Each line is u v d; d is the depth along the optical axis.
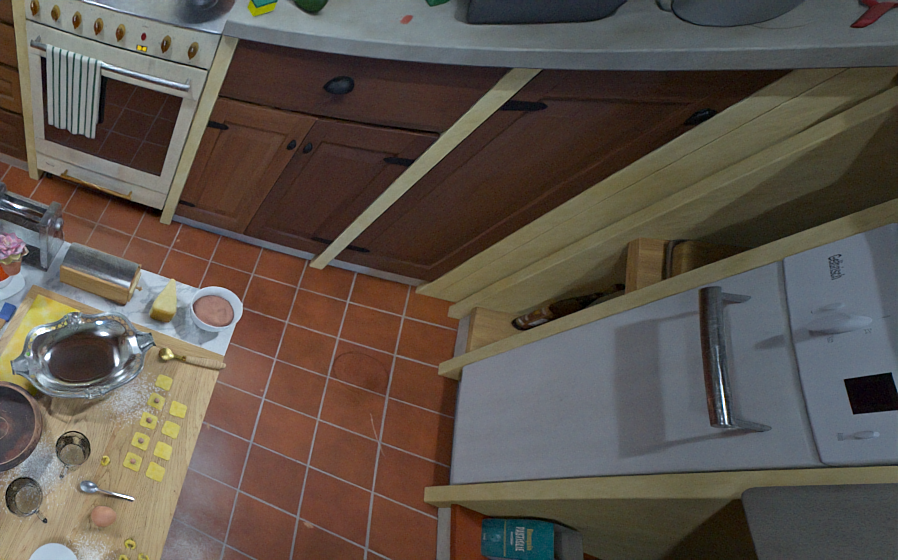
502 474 1.436
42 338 0.908
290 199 1.878
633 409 1.247
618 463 1.217
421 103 1.466
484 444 1.532
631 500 1.178
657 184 1.488
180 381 0.912
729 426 1.067
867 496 0.934
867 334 1.039
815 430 1.019
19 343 0.958
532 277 1.724
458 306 1.962
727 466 1.079
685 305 1.281
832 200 1.369
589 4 1.289
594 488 1.233
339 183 1.748
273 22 1.430
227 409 1.809
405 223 1.793
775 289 1.172
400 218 1.788
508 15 1.326
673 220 1.471
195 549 1.564
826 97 1.295
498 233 1.717
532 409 1.453
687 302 1.281
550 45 1.296
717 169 1.434
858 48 1.212
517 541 1.411
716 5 1.254
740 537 1.160
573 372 1.408
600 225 1.611
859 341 1.041
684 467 1.125
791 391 1.069
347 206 1.817
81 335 0.942
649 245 1.511
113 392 0.902
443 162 1.577
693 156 1.421
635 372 1.285
